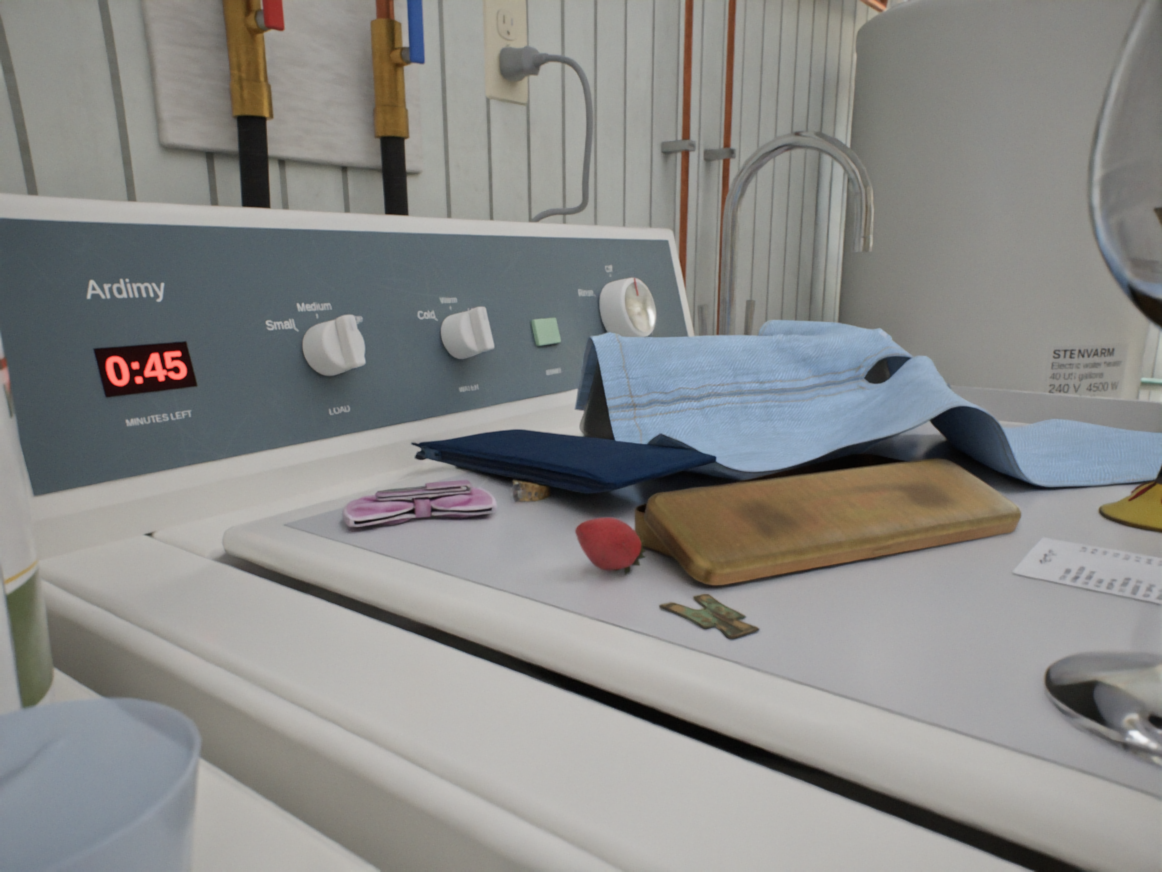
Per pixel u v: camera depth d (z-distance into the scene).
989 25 1.277
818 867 0.209
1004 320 1.344
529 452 0.494
